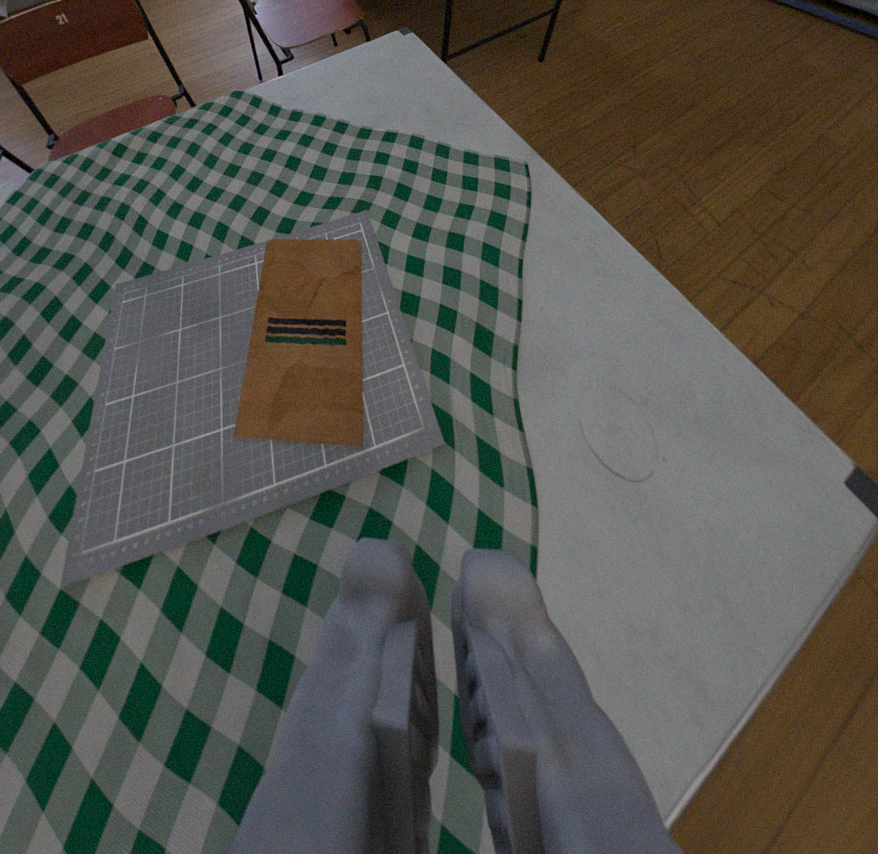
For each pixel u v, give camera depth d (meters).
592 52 1.660
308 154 0.593
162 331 0.416
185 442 0.338
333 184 0.547
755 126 1.255
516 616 0.061
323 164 0.576
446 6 1.185
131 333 0.417
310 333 0.398
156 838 0.196
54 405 0.372
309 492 0.304
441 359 0.368
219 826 0.197
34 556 0.290
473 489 0.294
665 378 0.331
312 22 1.381
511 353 0.363
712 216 1.051
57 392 0.381
